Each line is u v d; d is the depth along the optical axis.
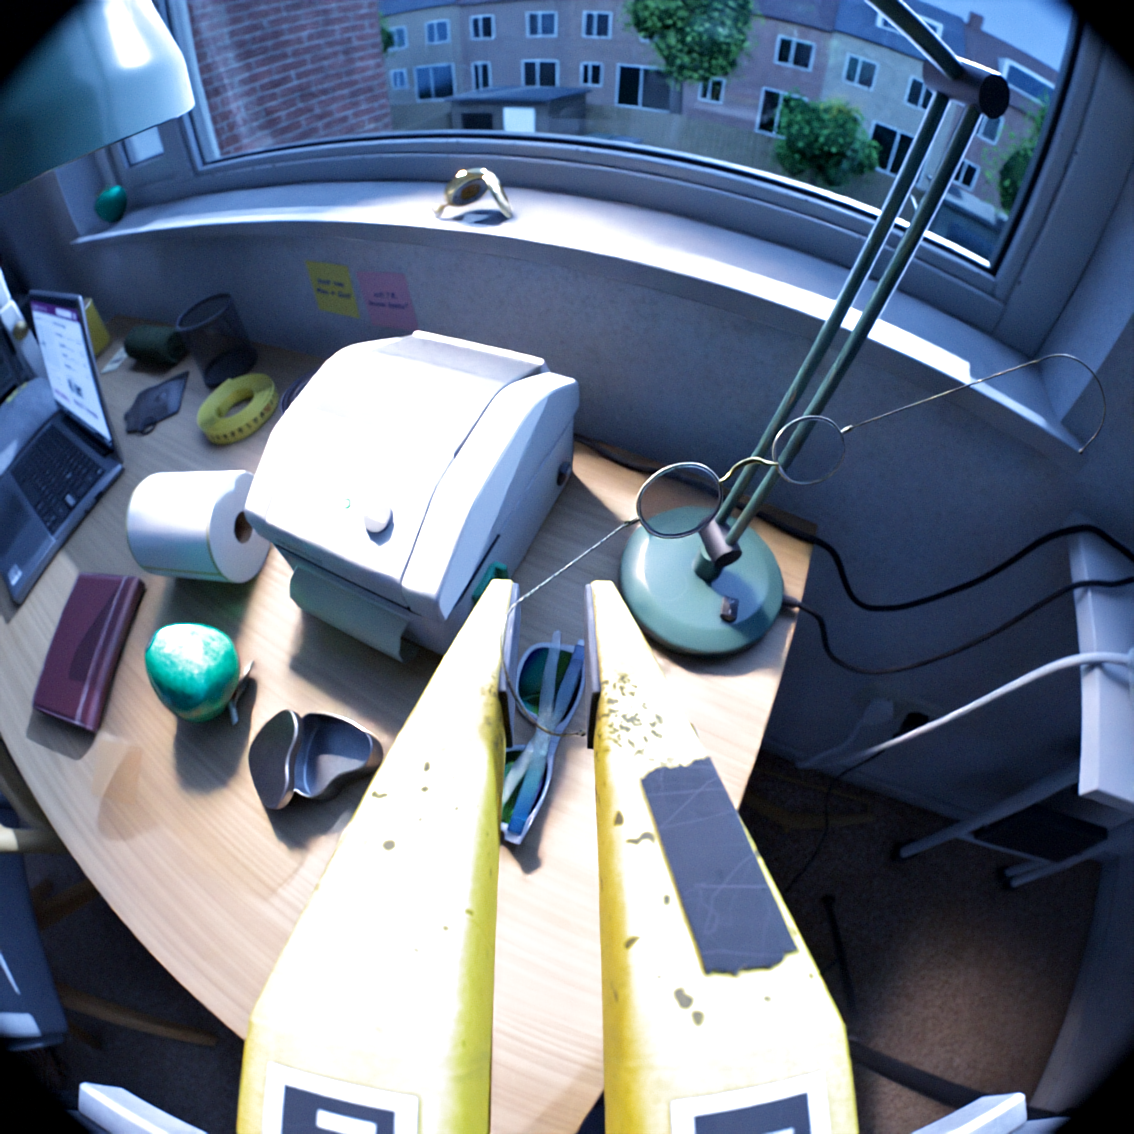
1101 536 0.287
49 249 0.715
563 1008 0.245
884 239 0.177
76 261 0.711
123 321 0.698
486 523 0.315
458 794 0.056
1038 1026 0.563
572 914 0.280
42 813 0.365
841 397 0.382
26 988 0.273
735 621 0.366
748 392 0.424
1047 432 0.272
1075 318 0.261
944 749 0.731
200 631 0.311
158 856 0.271
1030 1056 0.515
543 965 0.261
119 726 0.322
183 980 0.222
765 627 0.370
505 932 0.272
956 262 0.319
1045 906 0.756
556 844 0.304
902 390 0.347
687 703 0.357
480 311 0.479
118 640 0.351
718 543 0.344
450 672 0.074
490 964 0.052
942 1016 0.661
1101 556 0.282
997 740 0.635
